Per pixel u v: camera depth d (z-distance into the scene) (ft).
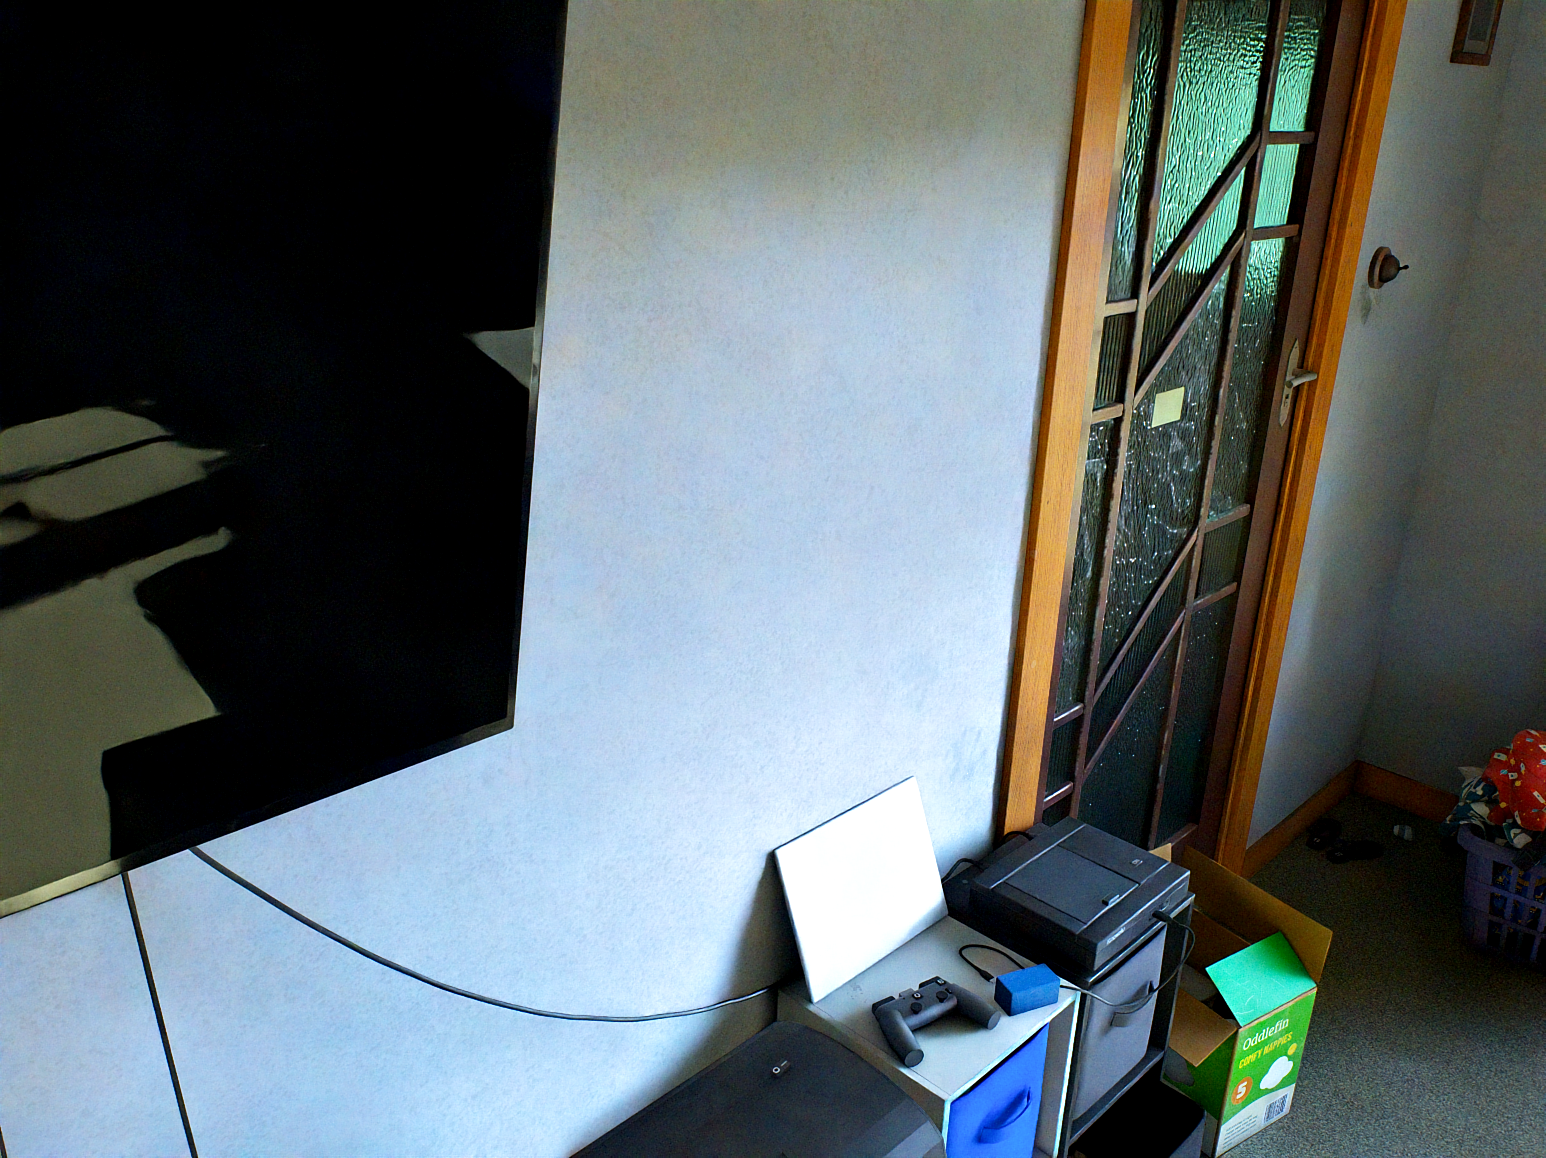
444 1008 4.558
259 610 3.210
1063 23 5.547
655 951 5.306
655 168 4.203
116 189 2.550
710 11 4.187
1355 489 9.703
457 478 3.466
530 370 3.480
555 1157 5.214
